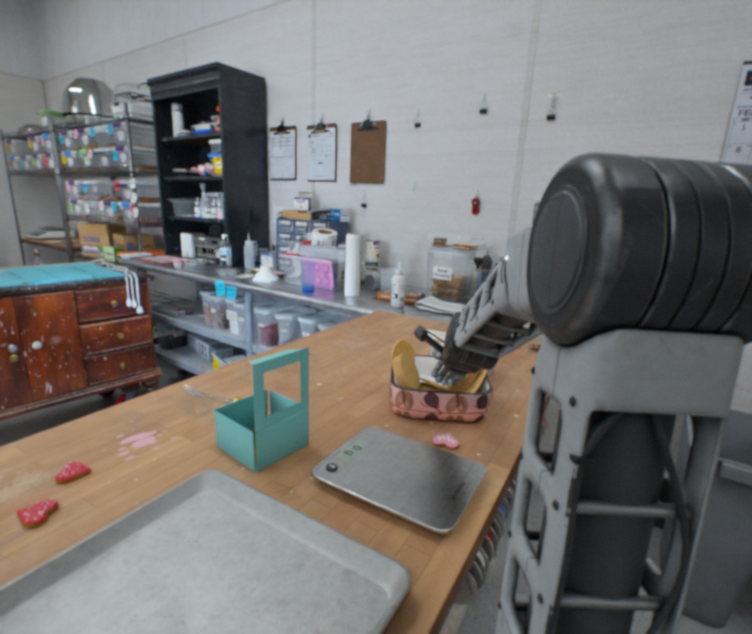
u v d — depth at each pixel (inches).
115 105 108.59
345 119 90.27
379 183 88.29
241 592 16.77
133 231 149.55
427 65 77.83
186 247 114.17
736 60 54.42
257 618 15.73
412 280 89.20
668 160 8.65
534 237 11.08
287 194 104.12
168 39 117.53
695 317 8.15
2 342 77.25
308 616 15.91
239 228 101.68
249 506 21.40
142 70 127.42
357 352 45.30
